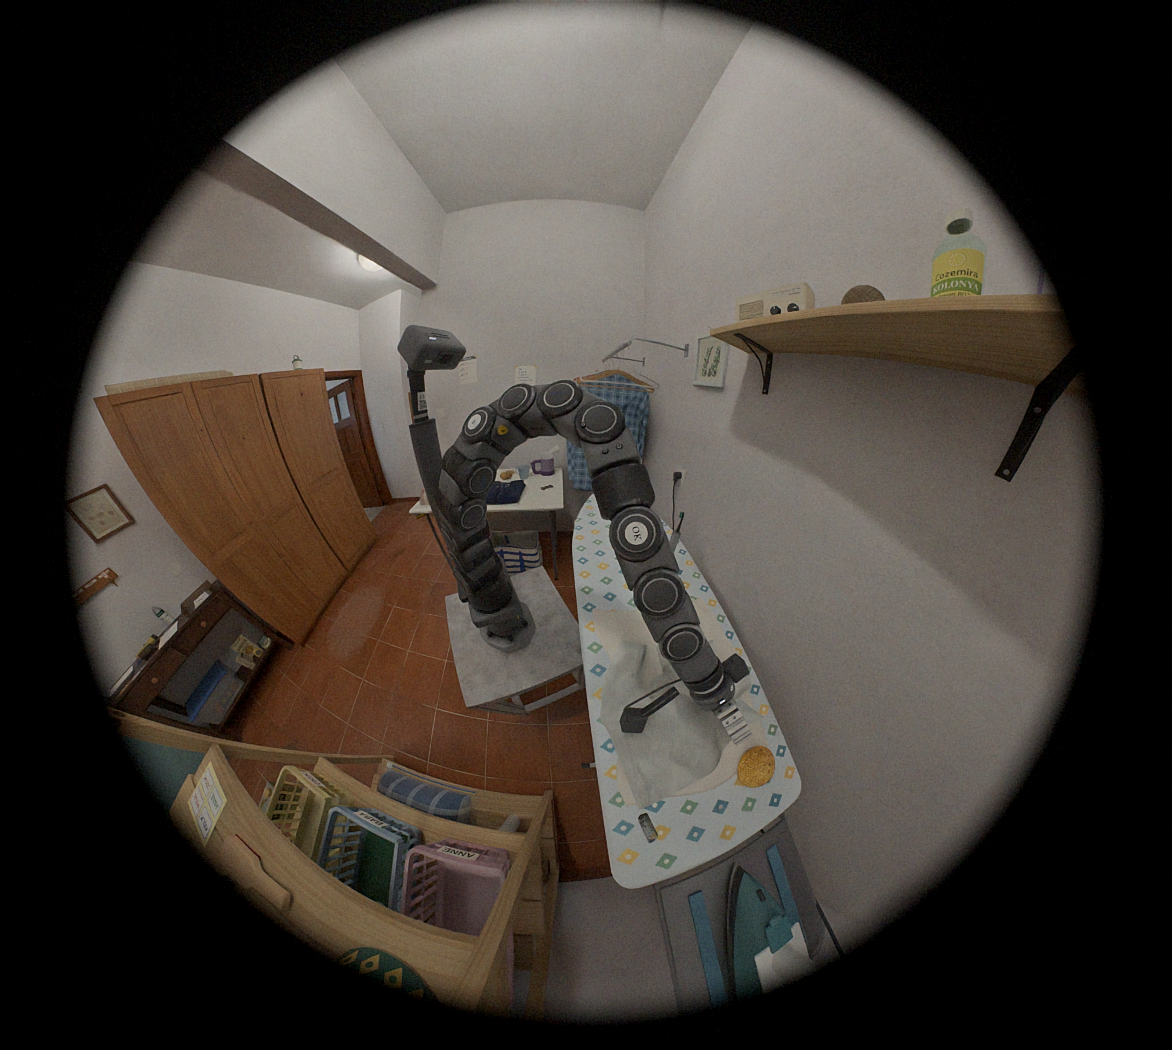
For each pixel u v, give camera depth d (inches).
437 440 11.46
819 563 9.79
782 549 14.41
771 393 13.64
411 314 47.62
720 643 12.37
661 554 6.14
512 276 28.91
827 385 7.11
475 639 17.92
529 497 45.03
